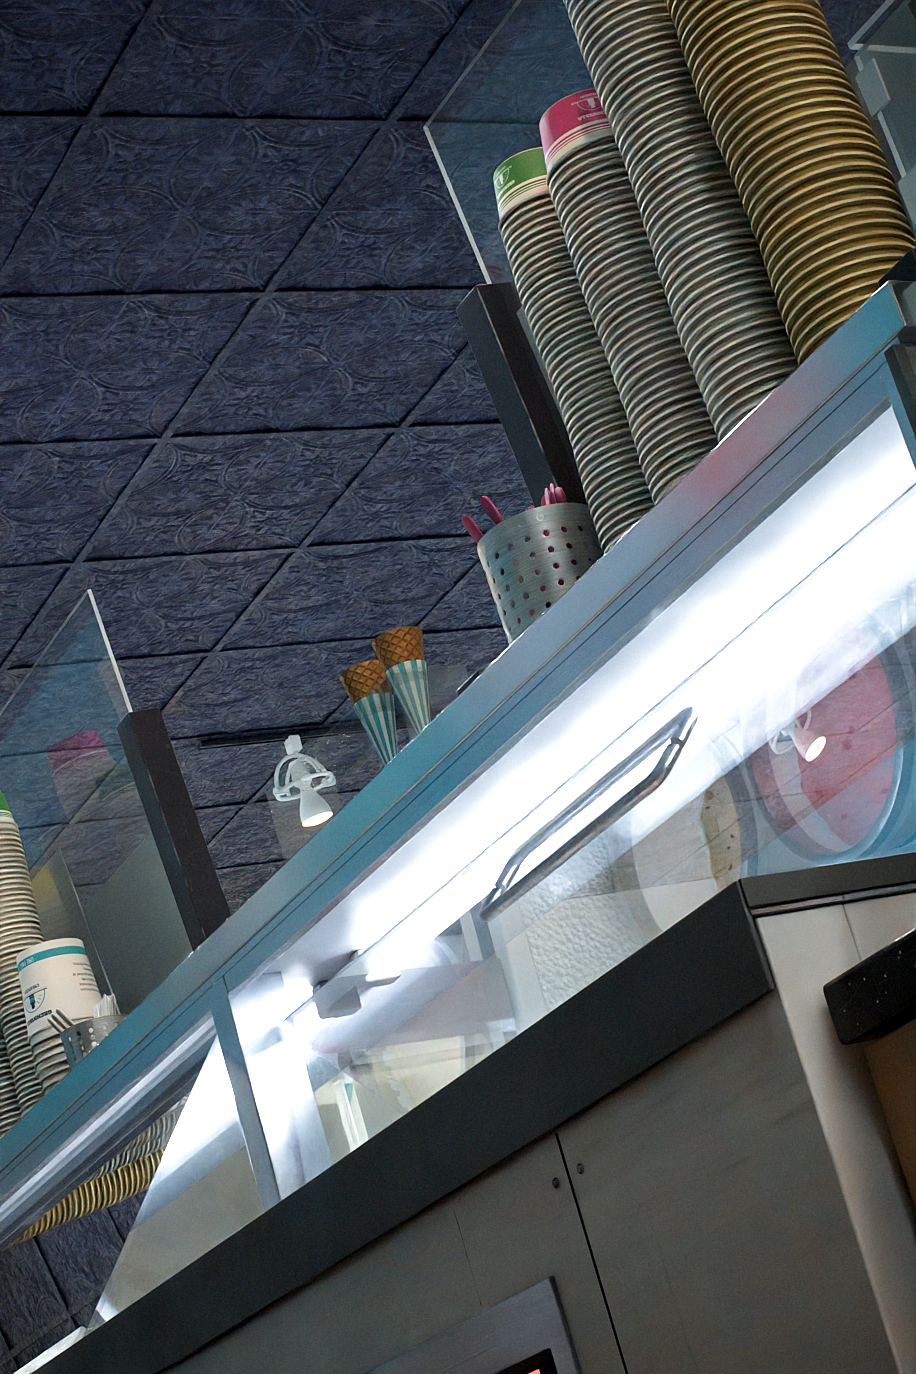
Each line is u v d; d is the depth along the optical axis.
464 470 6.806
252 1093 2.620
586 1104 1.634
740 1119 1.513
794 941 1.491
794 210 1.841
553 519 2.178
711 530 1.912
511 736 2.163
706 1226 1.550
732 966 1.495
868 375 1.750
